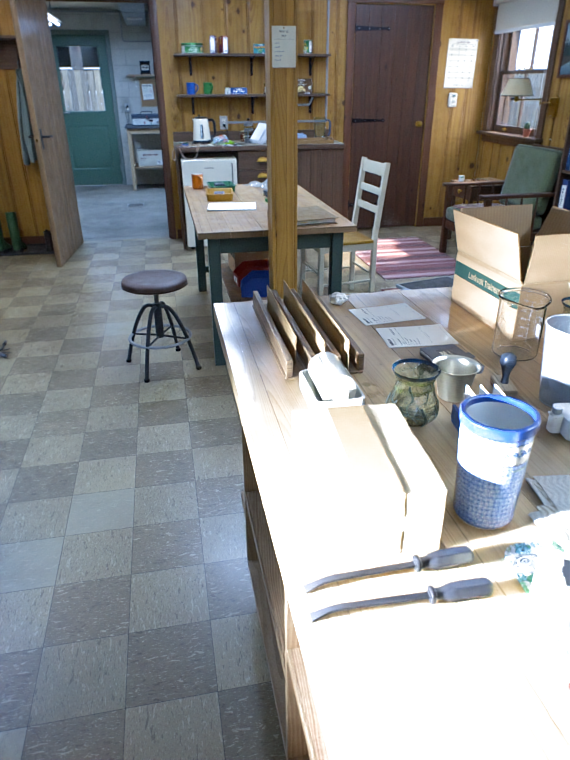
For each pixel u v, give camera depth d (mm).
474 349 1205
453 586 612
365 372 1111
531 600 617
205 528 2066
